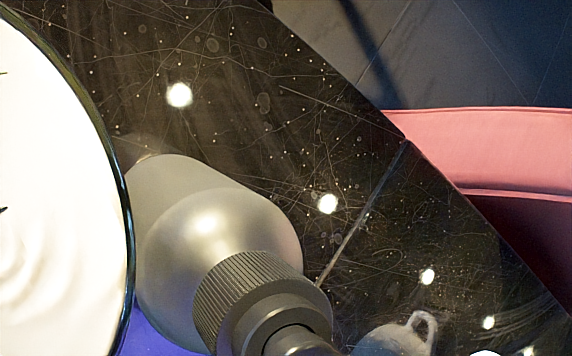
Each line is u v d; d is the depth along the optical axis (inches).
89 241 2.68
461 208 11.14
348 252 9.87
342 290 10.01
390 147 9.81
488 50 49.18
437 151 13.57
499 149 11.65
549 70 55.19
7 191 2.39
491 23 48.79
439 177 10.60
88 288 2.72
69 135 2.51
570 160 9.63
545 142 10.48
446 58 46.57
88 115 2.54
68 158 2.53
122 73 7.27
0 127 2.32
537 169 10.35
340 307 10.08
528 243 16.30
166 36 7.45
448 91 47.48
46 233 2.54
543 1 52.67
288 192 8.98
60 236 2.59
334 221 9.56
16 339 2.55
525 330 13.93
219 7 7.72
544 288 13.91
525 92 53.48
